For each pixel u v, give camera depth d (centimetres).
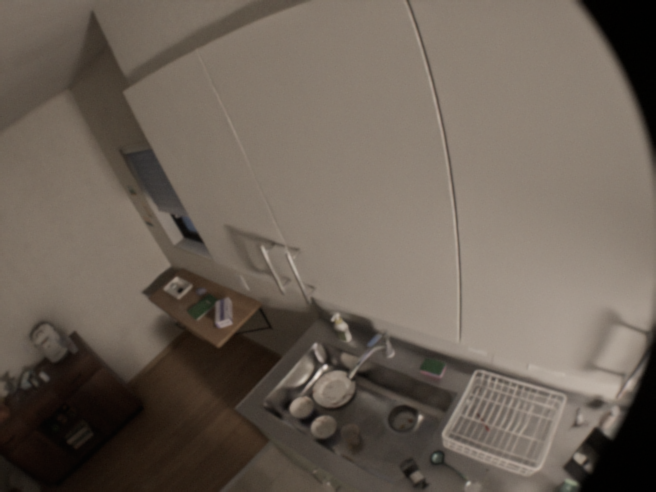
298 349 168.4
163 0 63.6
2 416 193.8
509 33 27.2
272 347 273.2
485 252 49.4
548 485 65.7
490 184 42.1
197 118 80.6
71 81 203.1
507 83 31.6
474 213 47.0
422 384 128.0
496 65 31.2
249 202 89.2
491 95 34.2
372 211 62.5
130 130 198.0
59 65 133.0
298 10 44.5
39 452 206.9
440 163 46.3
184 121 85.1
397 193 55.8
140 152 215.5
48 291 246.3
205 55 64.1
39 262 238.6
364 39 41.4
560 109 28.1
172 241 271.8
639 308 29.2
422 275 63.3
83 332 271.0
